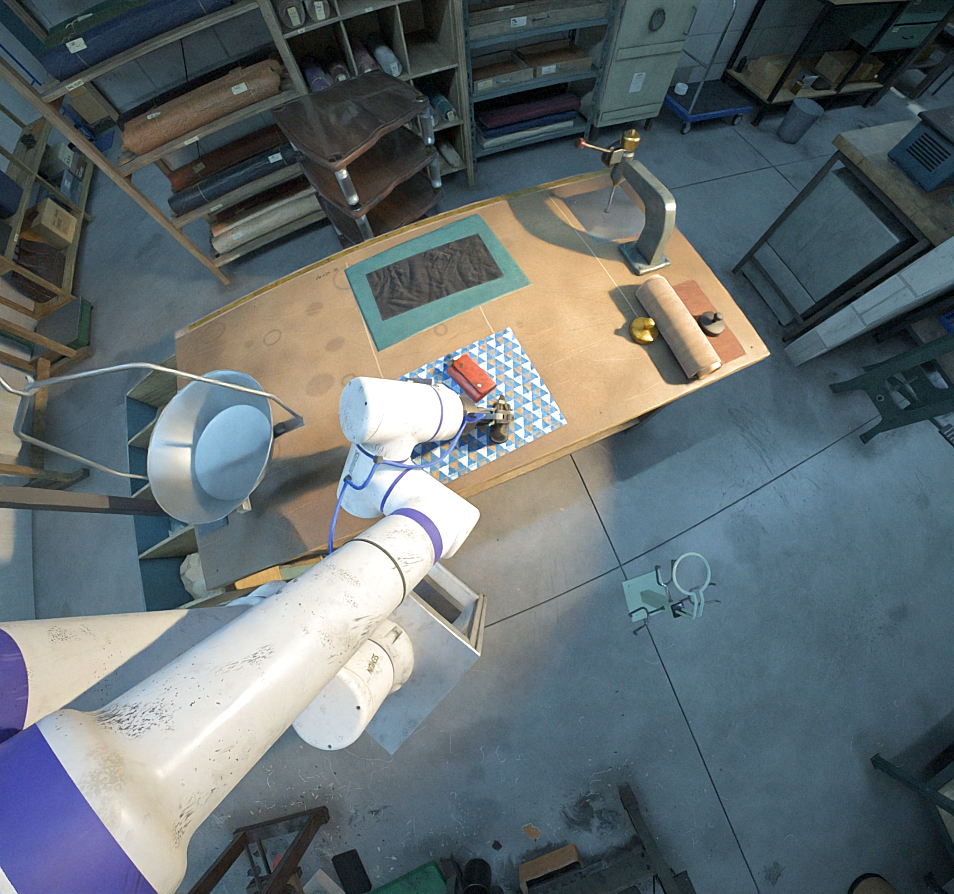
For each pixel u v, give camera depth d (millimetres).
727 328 817
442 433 565
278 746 1324
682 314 755
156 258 2175
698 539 1485
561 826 1191
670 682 1335
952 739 1137
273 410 818
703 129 2259
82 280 2196
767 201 2026
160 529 1013
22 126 2186
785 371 1679
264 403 517
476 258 903
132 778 121
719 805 1168
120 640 240
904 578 1353
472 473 753
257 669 199
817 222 1313
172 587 970
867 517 1447
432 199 1527
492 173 2161
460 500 538
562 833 1183
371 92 1147
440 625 784
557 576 1485
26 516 1652
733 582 1422
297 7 1026
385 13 1277
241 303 918
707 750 1236
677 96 2143
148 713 148
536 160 2185
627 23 1503
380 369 829
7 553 1495
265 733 186
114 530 1630
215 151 1570
